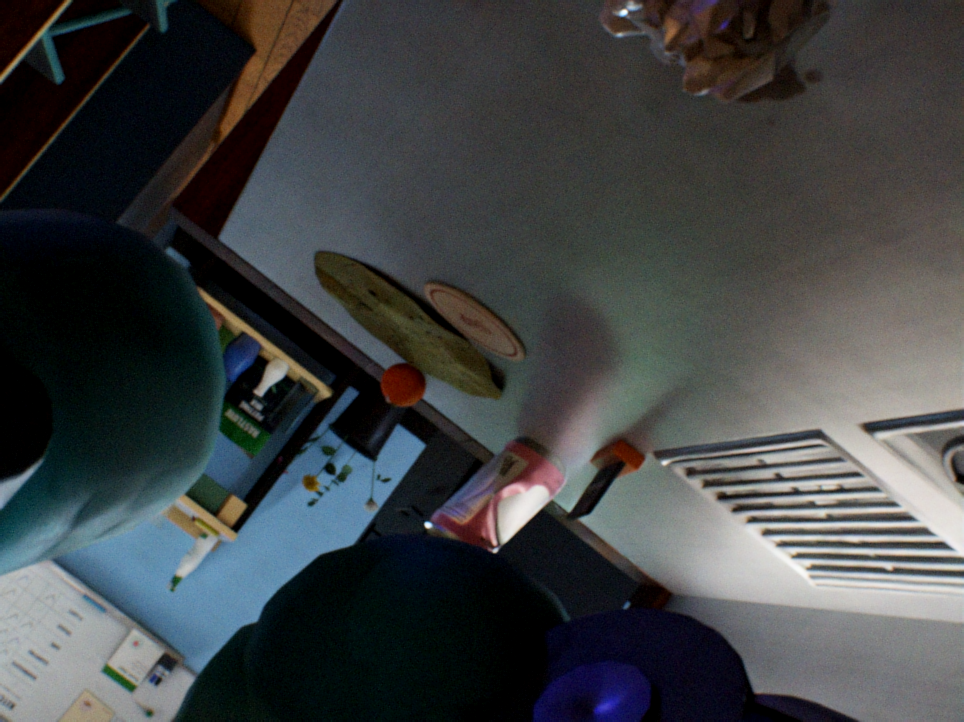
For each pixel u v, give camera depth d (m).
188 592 6.305
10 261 0.087
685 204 0.833
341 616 0.090
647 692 0.084
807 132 0.691
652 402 1.160
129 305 0.093
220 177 1.617
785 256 0.810
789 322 0.879
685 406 1.120
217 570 6.341
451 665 0.087
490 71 0.844
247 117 1.630
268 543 6.400
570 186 0.909
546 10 0.746
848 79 0.635
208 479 5.938
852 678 1.227
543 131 0.867
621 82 0.760
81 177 3.942
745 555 1.364
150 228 4.969
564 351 1.189
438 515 1.480
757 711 0.082
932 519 1.002
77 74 3.898
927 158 0.648
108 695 6.179
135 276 0.096
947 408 0.845
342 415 6.283
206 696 0.095
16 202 3.898
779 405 1.000
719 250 0.855
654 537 1.518
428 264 1.217
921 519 1.010
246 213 1.439
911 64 0.600
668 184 0.825
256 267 1.603
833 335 0.857
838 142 0.682
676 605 1.654
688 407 1.117
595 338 1.116
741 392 1.023
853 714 1.189
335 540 6.467
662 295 0.965
